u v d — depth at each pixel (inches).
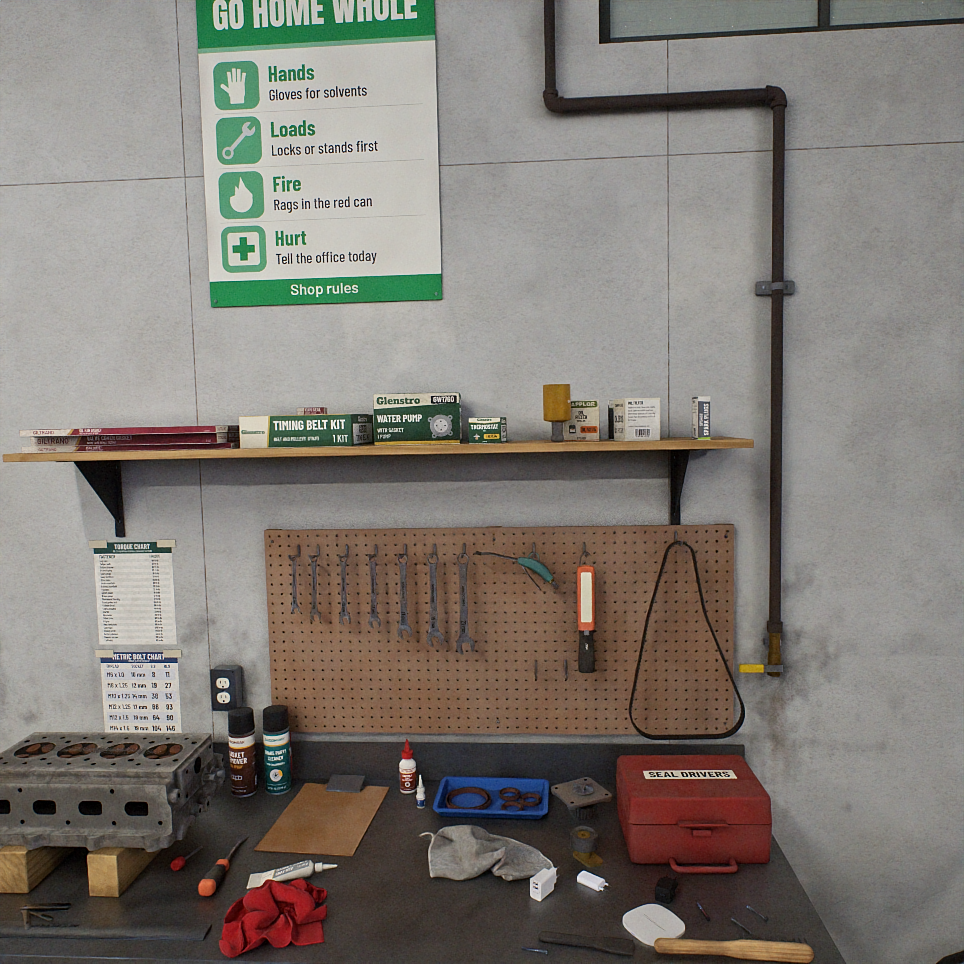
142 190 77.80
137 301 78.75
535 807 73.50
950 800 77.12
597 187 74.71
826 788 77.89
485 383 76.98
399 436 70.48
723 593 76.08
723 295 74.71
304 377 78.19
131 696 82.20
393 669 79.04
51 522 81.30
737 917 56.98
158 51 76.57
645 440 67.44
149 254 78.28
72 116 77.69
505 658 78.13
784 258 74.04
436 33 74.59
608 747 78.14
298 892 57.73
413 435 70.47
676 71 73.35
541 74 74.23
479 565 77.55
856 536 75.68
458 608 78.05
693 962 52.40
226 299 77.88
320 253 76.85
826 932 55.12
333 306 77.41
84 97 77.45
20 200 78.75
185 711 81.97
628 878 62.08
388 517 78.76
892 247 73.28
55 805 64.33
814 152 73.08
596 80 73.92
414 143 75.35
